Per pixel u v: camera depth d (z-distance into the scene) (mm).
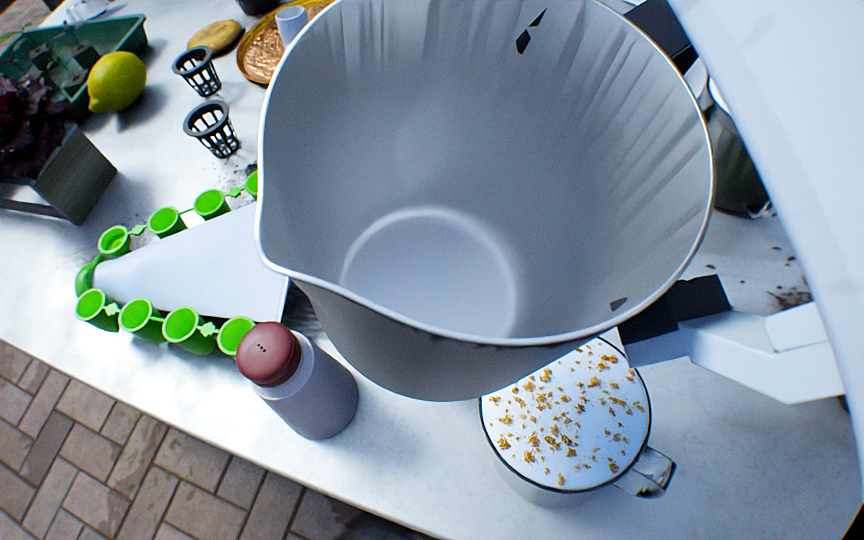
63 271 545
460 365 93
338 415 348
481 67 143
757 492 267
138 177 603
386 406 365
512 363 90
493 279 198
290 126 119
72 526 1226
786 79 59
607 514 288
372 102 150
